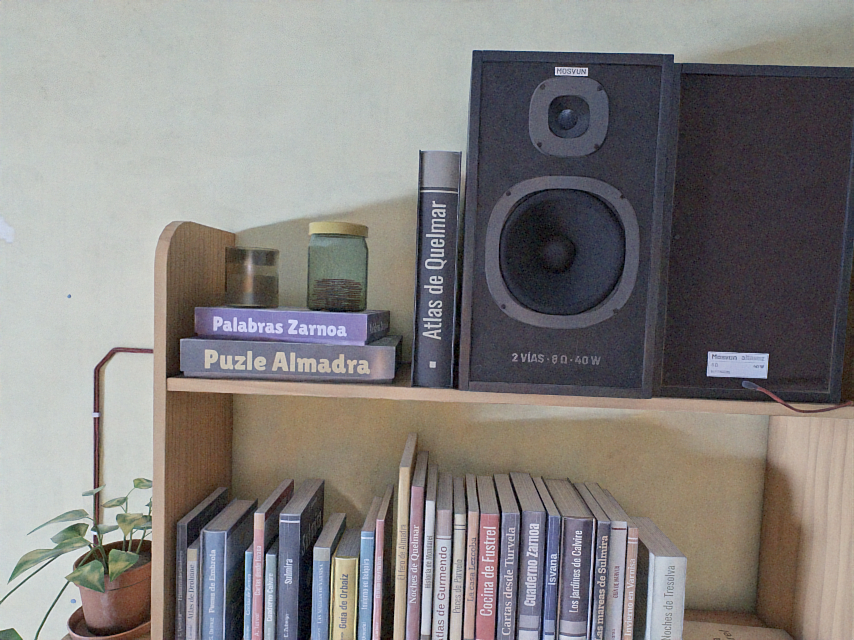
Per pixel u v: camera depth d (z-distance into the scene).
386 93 0.954
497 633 0.783
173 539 0.792
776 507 0.943
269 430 0.996
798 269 0.742
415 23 0.946
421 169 0.740
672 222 0.739
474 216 0.719
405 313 0.978
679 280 0.744
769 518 0.962
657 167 0.708
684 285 0.744
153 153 0.970
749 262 0.742
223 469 0.961
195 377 0.763
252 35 0.953
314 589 0.784
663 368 0.752
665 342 0.750
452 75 0.950
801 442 0.884
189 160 0.969
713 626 0.897
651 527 0.869
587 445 0.985
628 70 0.704
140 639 0.858
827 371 0.750
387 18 0.947
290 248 0.975
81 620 0.890
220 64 0.957
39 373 0.998
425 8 0.944
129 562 0.824
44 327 0.993
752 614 0.990
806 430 0.873
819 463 0.840
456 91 0.952
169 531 0.780
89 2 0.956
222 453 0.954
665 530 0.992
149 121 0.966
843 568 0.784
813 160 0.733
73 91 0.966
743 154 0.733
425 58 0.949
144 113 0.966
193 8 0.953
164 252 0.744
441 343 0.750
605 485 0.989
